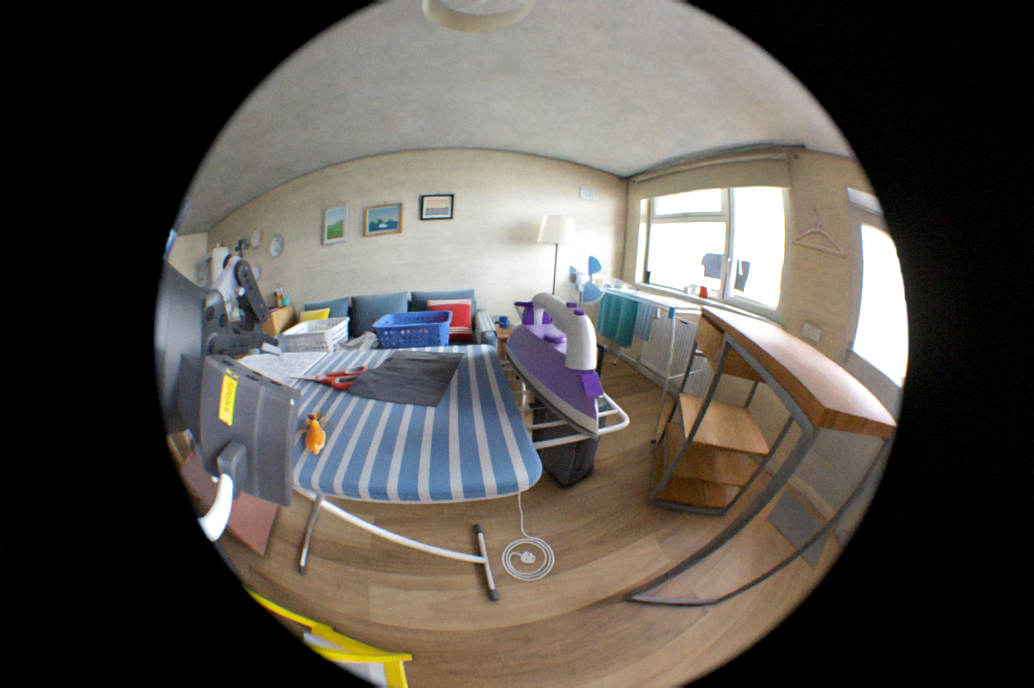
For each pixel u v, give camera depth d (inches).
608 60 18.22
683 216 67.38
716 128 27.51
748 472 36.37
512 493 8.10
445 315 67.61
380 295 70.50
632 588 19.34
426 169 65.01
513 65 22.97
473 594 19.32
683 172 55.98
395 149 55.94
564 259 93.68
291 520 17.83
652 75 18.95
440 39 11.35
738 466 30.25
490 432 10.08
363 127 34.93
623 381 87.61
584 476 44.25
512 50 17.88
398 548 24.13
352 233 64.91
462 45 14.61
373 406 10.64
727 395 53.40
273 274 54.84
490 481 7.48
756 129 17.73
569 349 11.45
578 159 74.44
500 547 28.54
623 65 18.64
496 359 17.82
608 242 96.13
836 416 3.92
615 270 102.14
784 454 29.98
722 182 42.69
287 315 59.74
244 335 2.51
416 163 62.73
